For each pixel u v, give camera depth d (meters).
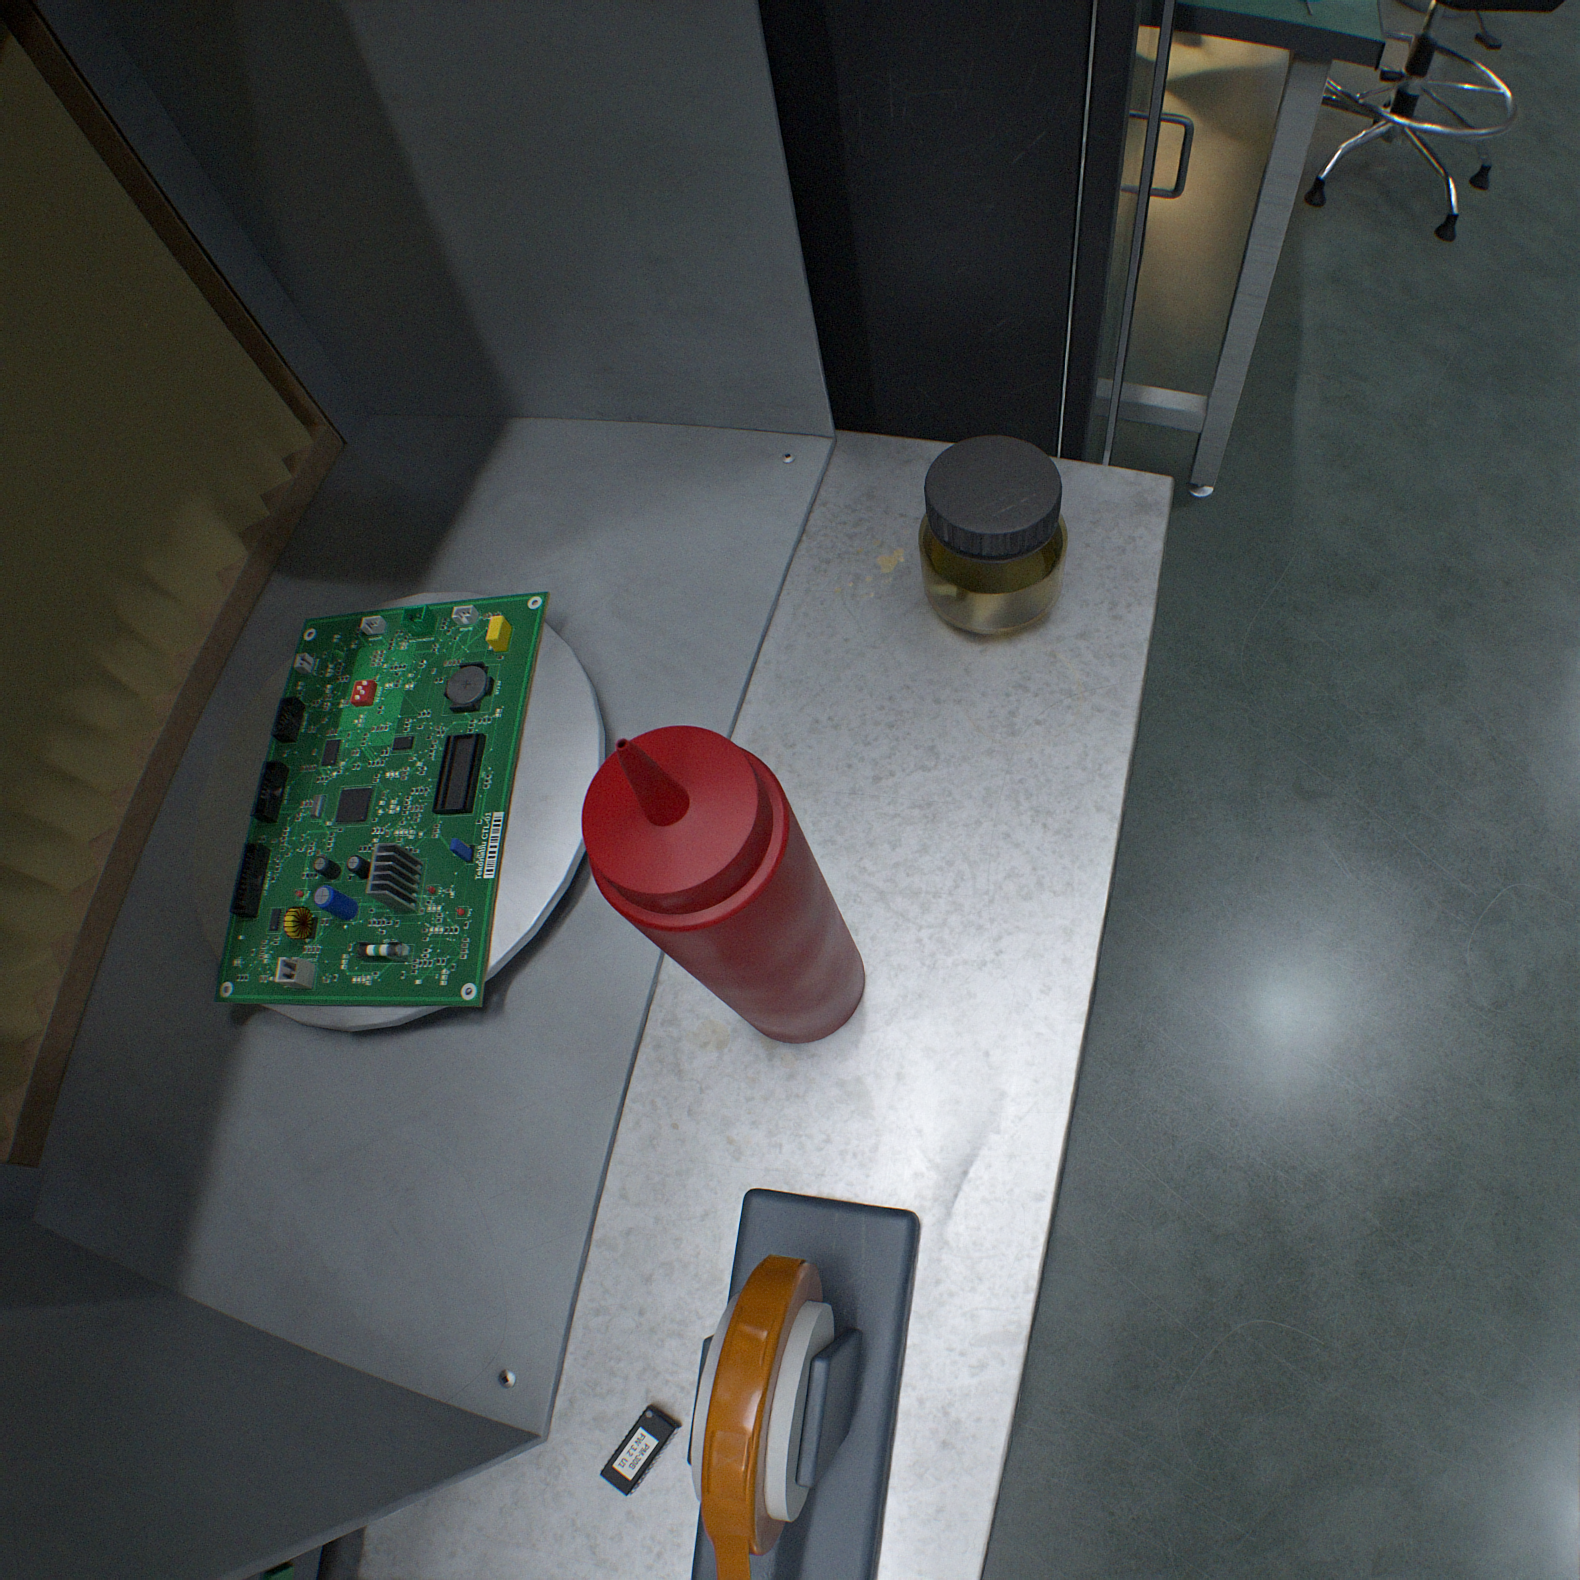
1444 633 1.383
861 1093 0.386
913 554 0.464
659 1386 0.350
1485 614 1.396
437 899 0.378
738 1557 0.238
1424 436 1.508
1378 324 1.597
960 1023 0.394
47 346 0.288
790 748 0.431
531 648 0.415
